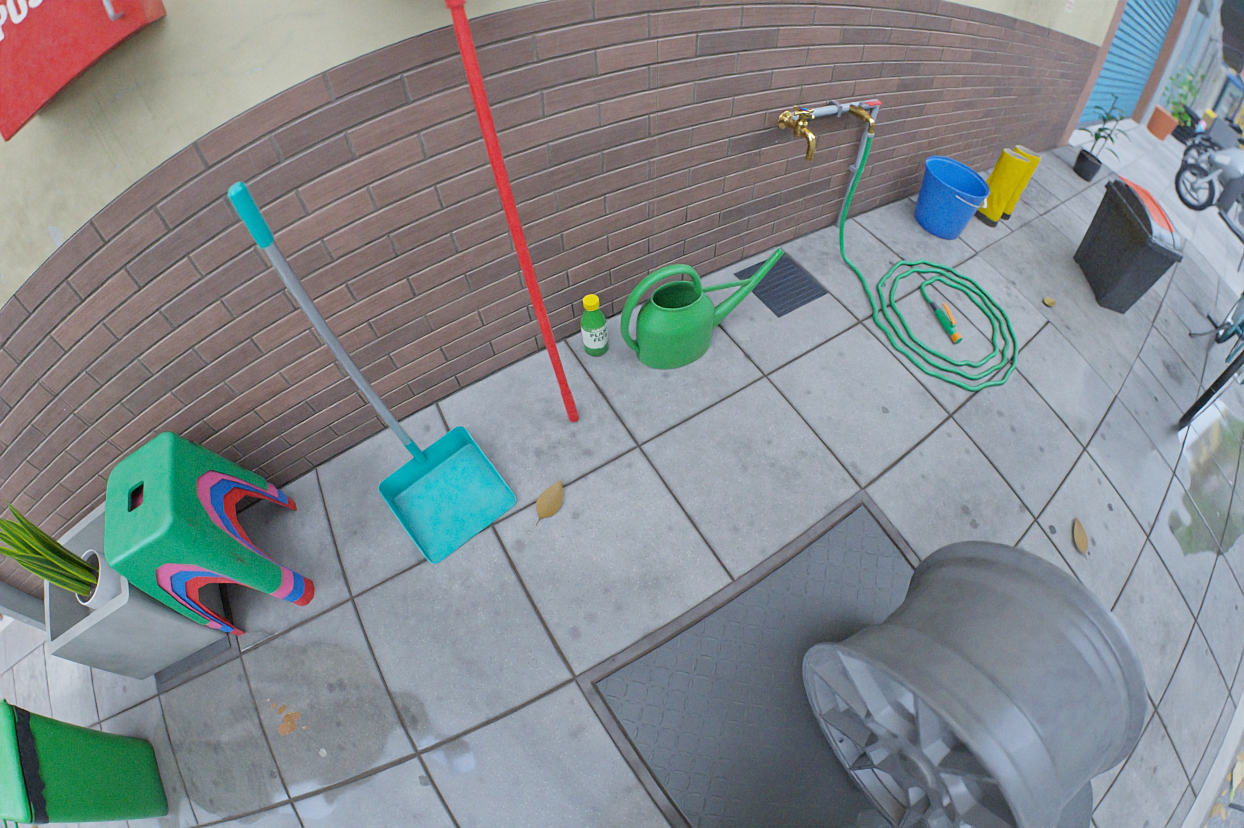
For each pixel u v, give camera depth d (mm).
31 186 304
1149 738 680
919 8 1008
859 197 1652
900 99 1314
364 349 1033
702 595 1034
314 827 705
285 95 546
